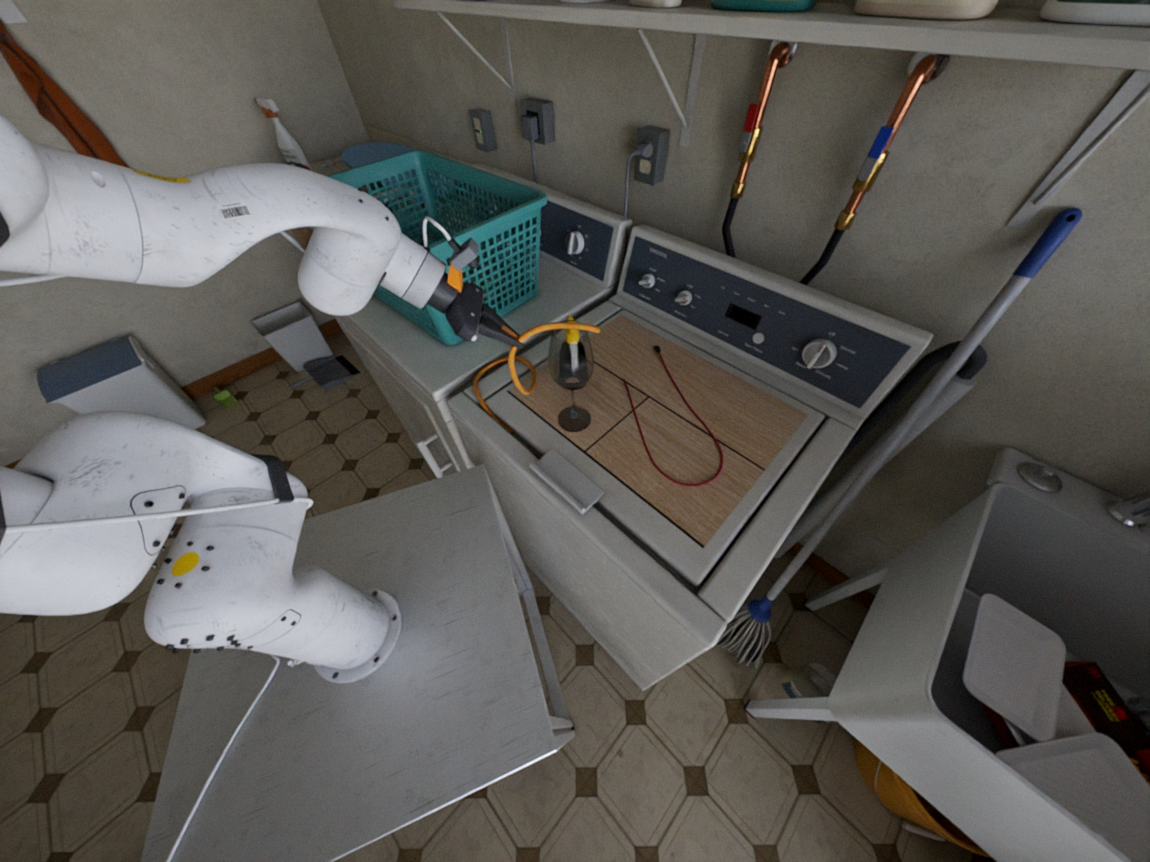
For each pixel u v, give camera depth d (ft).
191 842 1.435
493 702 1.689
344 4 5.041
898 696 1.932
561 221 3.661
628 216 3.777
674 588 1.896
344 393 6.981
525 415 2.626
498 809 3.531
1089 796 1.990
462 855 3.353
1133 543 2.175
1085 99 1.696
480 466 2.476
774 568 4.866
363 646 1.686
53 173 0.790
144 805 3.589
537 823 3.469
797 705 3.046
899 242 2.427
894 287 2.579
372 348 3.484
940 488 3.134
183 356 6.514
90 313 5.505
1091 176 1.797
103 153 4.668
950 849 3.325
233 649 1.838
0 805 3.607
